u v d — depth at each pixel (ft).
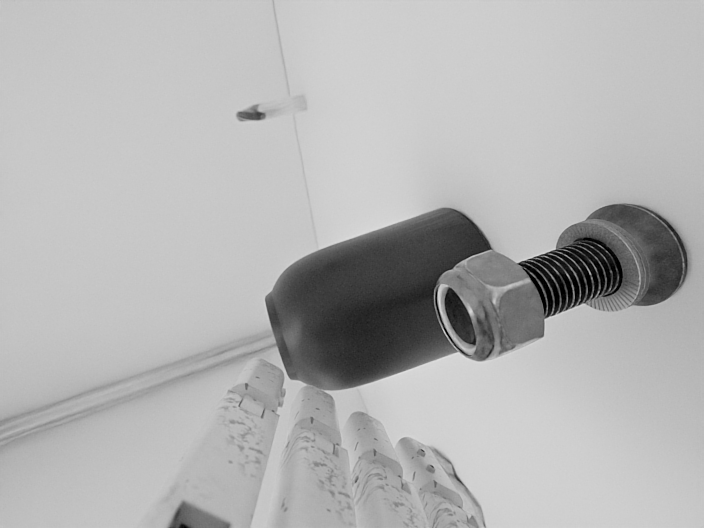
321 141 1.448
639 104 0.283
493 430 0.724
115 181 1.827
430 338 0.520
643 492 0.399
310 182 2.067
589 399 0.436
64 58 1.414
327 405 0.367
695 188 0.264
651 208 0.299
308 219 2.486
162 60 1.533
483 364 0.677
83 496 2.605
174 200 2.020
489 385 0.680
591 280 0.290
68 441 2.856
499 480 0.771
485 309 0.257
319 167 1.660
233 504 0.179
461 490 1.009
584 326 0.408
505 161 0.450
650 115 0.278
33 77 1.422
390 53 0.655
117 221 1.987
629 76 0.284
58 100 1.503
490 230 0.525
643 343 0.343
